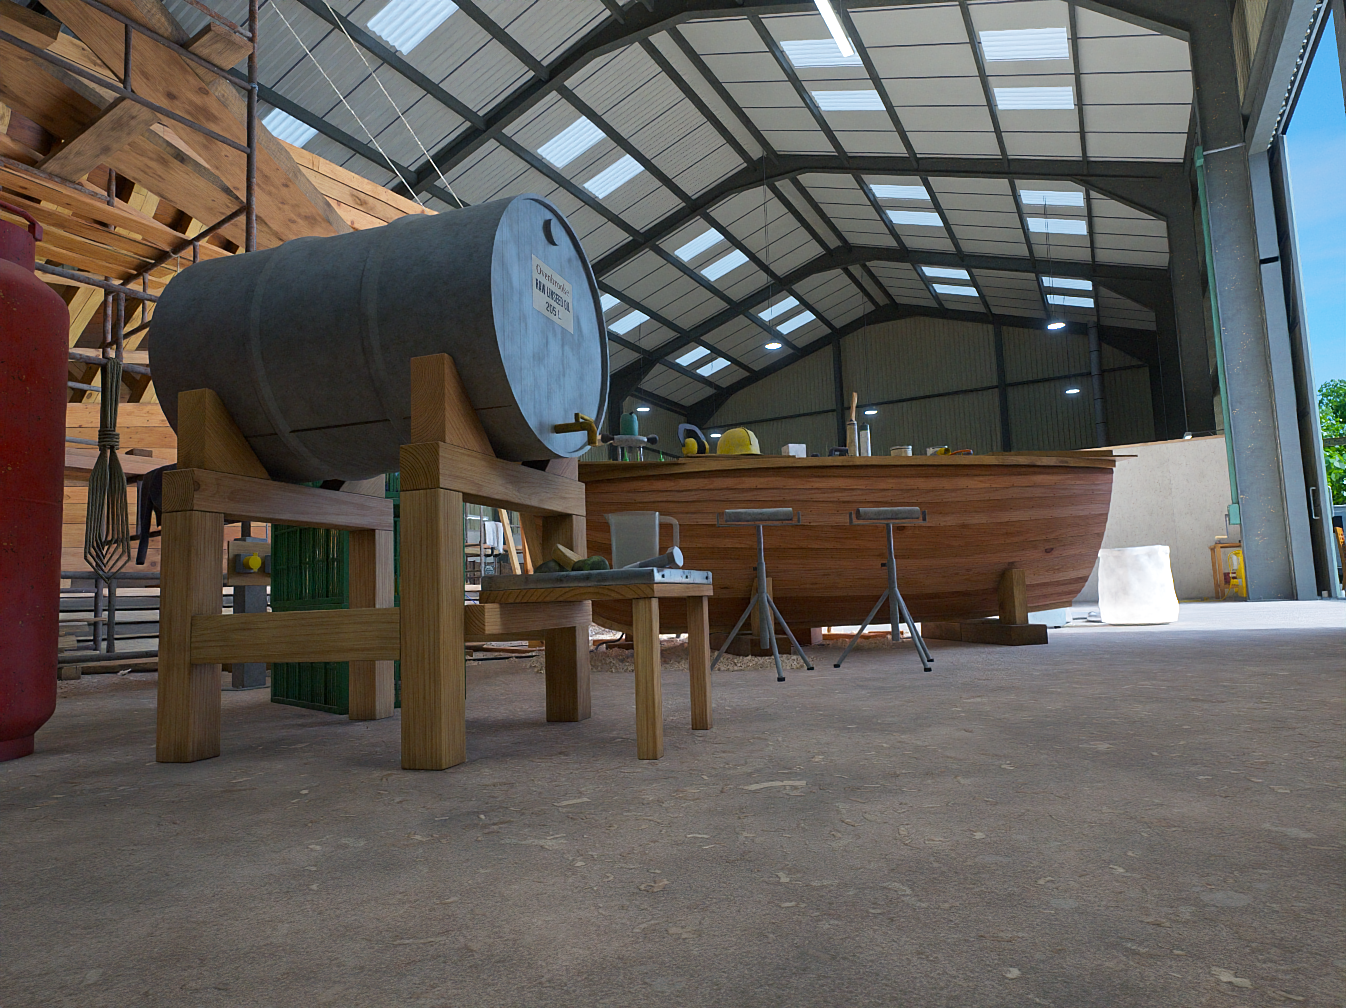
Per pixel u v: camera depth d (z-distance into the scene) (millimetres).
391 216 8504
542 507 1947
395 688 2587
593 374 2078
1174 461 12833
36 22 3842
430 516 1553
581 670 2088
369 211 8111
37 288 1901
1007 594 4240
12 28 3829
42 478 1887
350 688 2266
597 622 4239
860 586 4135
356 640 1582
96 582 5045
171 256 4700
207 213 5744
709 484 3883
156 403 7459
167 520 1754
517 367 1702
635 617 1559
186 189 5424
